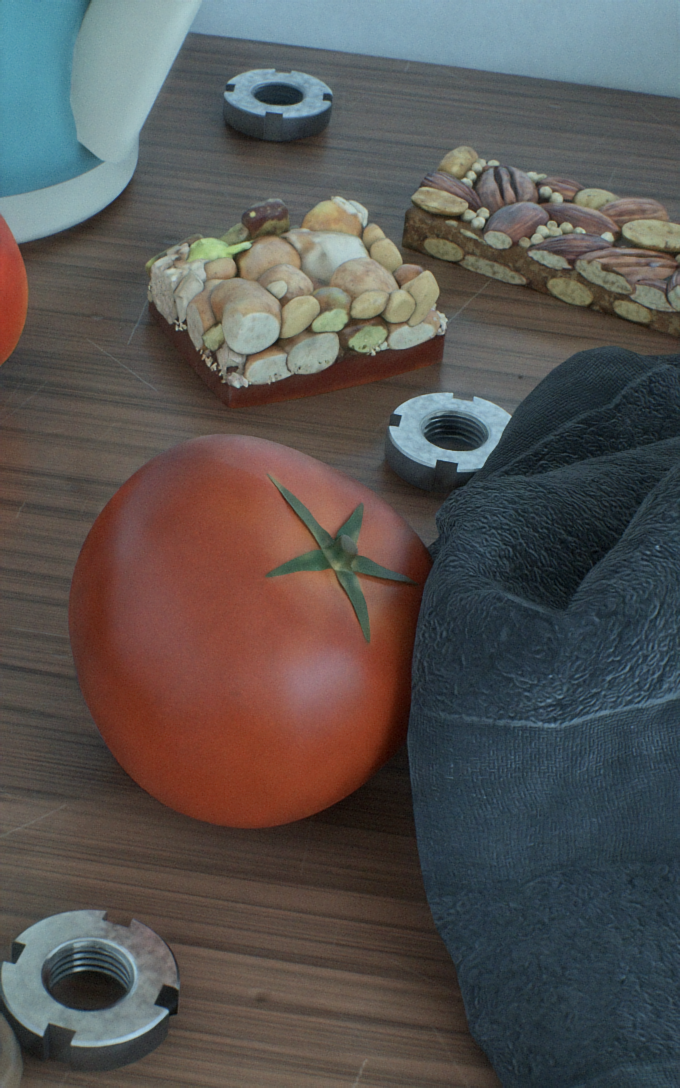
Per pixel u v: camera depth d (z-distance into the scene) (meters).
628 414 0.455
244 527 0.368
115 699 0.369
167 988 0.357
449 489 0.475
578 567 0.387
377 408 0.499
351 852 0.394
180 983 0.368
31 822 0.394
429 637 0.366
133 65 0.505
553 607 0.379
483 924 0.364
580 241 0.534
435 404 0.487
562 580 0.384
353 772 0.373
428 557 0.391
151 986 0.356
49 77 0.514
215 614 0.360
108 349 0.509
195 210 0.560
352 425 0.493
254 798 0.370
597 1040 0.349
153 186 0.568
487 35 0.646
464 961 0.363
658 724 0.368
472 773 0.365
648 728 0.368
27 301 0.481
